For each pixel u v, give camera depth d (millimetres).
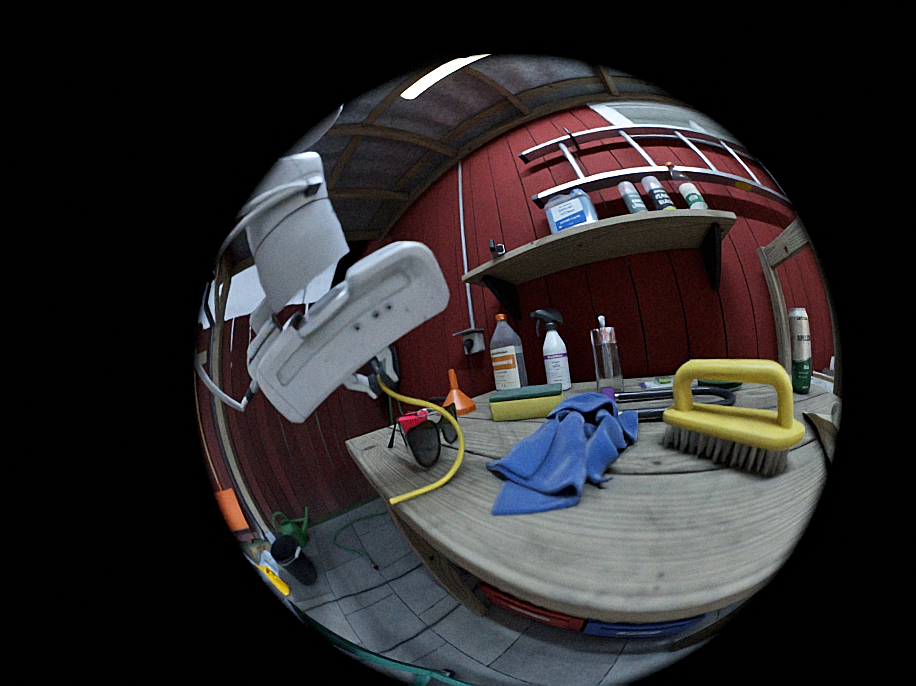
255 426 437
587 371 637
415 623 269
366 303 116
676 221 254
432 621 310
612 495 121
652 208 386
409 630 213
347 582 342
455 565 629
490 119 428
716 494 72
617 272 520
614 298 545
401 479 178
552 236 406
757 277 225
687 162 194
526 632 295
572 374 667
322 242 57
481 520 118
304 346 89
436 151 583
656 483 115
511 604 387
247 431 349
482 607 406
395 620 243
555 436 194
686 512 75
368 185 653
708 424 109
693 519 66
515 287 699
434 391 1113
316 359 100
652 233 333
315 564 315
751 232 168
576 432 178
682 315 438
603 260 534
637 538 75
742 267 259
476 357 886
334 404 1112
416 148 529
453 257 872
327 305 85
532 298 694
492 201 693
